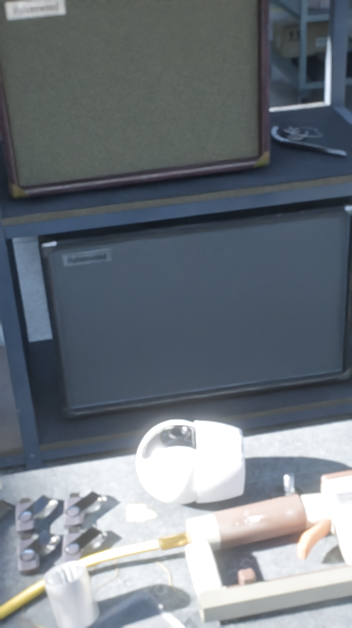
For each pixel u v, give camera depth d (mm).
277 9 6677
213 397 2439
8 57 1920
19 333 2170
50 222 2045
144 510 987
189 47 1982
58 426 2410
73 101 1993
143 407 2420
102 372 2375
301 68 4389
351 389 2474
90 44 1939
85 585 839
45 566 926
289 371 2467
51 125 2010
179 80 2014
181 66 2000
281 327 2391
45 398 2522
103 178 2088
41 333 2973
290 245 2272
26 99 1971
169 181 2137
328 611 856
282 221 2234
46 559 934
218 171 2113
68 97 1986
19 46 1913
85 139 2041
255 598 836
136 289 2267
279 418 2442
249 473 1029
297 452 1055
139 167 2098
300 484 1008
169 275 2261
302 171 2141
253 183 2097
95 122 2026
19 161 2037
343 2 2392
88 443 2372
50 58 1938
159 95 2023
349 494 925
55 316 2242
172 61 1990
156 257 2231
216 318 2346
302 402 2436
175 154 2099
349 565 861
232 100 2060
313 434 1082
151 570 913
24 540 948
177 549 935
